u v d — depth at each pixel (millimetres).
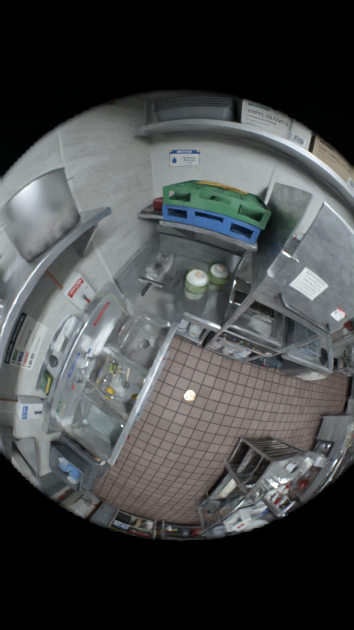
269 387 1487
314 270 277
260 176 407
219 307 1052
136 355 1138
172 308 1032
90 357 734
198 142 309
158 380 1546
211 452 1071
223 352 1608
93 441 543
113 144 188
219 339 1213
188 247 1196
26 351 320
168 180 669
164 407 1389
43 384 389
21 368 274
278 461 388
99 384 923
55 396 461
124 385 983
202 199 416
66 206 178
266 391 1464
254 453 780
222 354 1605
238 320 1117
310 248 233
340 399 1028
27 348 328
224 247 1099
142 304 1038
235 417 1318
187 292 1104
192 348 1754
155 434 1199
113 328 945
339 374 1367
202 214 633
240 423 1269
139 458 978
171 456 1038
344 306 260
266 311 1291
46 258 191
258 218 471
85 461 371
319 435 682
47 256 192
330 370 703
